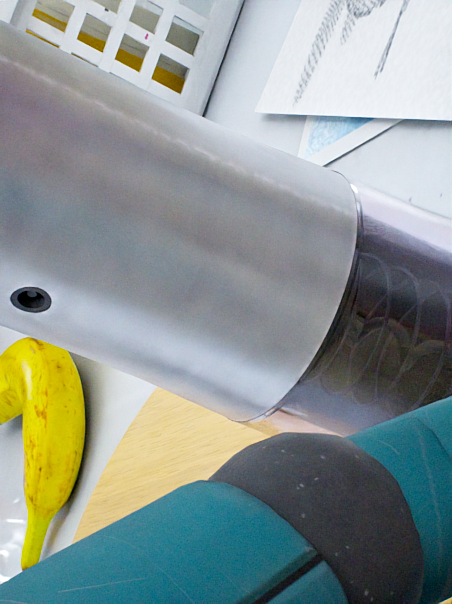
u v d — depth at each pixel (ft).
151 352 1.033
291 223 1.029
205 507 0.438
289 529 0.434
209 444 1.855
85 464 2.265
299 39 2.087
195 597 0.405
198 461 1.865
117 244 0.981
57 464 2.222
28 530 2.247
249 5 2.377
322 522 0.443
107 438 2.224
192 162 1.009
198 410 1.923
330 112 1.904
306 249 1.029
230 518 0.433
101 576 0.410
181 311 1.010
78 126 0.972
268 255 1.017
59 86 0.978
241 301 1.015
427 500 0.463
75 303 0.997
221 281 1.008
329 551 0.440
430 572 0.464
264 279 1.017
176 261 0.996
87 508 2.138
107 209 0.974
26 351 2.406
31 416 2.272
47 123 0.961
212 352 1.031
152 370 1.053
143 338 1.022
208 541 0.423
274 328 1.026
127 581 0.407
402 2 1.837
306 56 2.042
